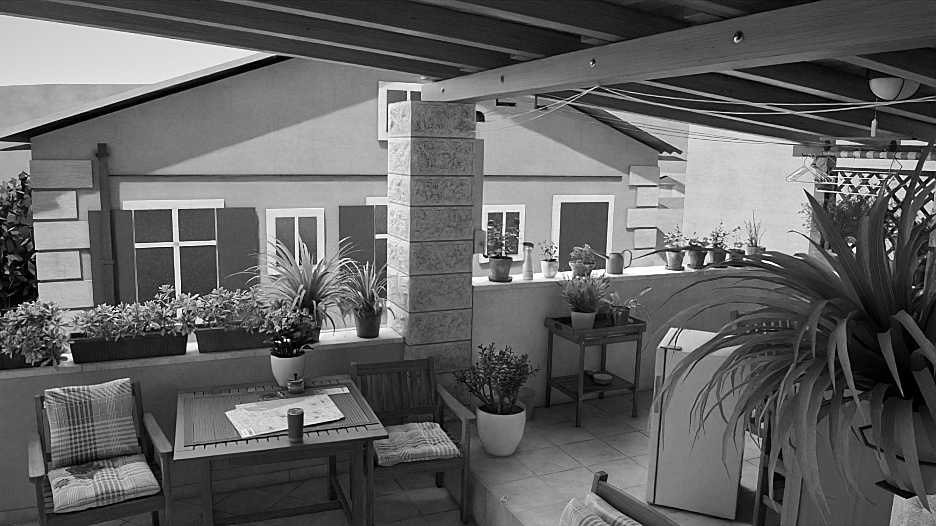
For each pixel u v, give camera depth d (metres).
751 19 2.151
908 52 2.685
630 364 5.341
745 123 5.660
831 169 5.791
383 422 4.625
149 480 3.308
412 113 4.311
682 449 3.518
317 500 4.180
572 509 2.465
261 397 3.772
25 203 15.645
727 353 3.430
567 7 2.598
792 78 3.282
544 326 4.962
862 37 1.808
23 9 3.421
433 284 4.544
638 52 2.664
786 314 1.510
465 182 4.523
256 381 4.233
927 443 1.272
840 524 1.829
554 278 5.000
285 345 3.986
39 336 3.673
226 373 4.150
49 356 3.636
